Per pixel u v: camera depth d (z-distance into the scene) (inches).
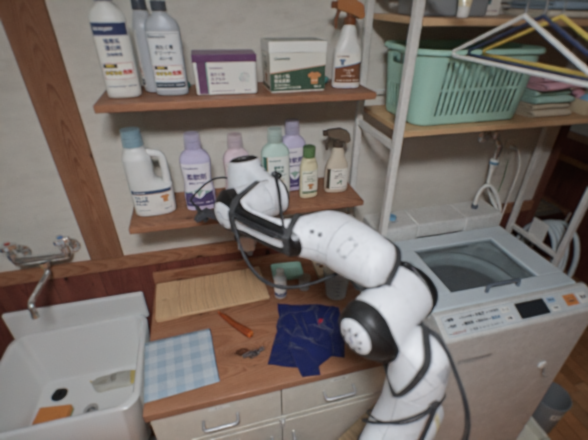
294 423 47.98
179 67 37.06
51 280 51.78
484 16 40.07
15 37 36.62
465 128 41.48
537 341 46.21
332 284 56.67
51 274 50.87
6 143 41.68
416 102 40.03
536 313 43.88
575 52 52.74
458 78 38.68
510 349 45.41
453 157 59.80
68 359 57.48
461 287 62.92
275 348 46.11
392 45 40.96
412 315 25.29
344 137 46.98
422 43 45.26
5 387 49.13
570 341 48.69
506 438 61.18
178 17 39.76
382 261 25.00
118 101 35.98
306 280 57.36
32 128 41.59
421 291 26.51
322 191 50.96
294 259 60.96
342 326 25.38
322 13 43.36
